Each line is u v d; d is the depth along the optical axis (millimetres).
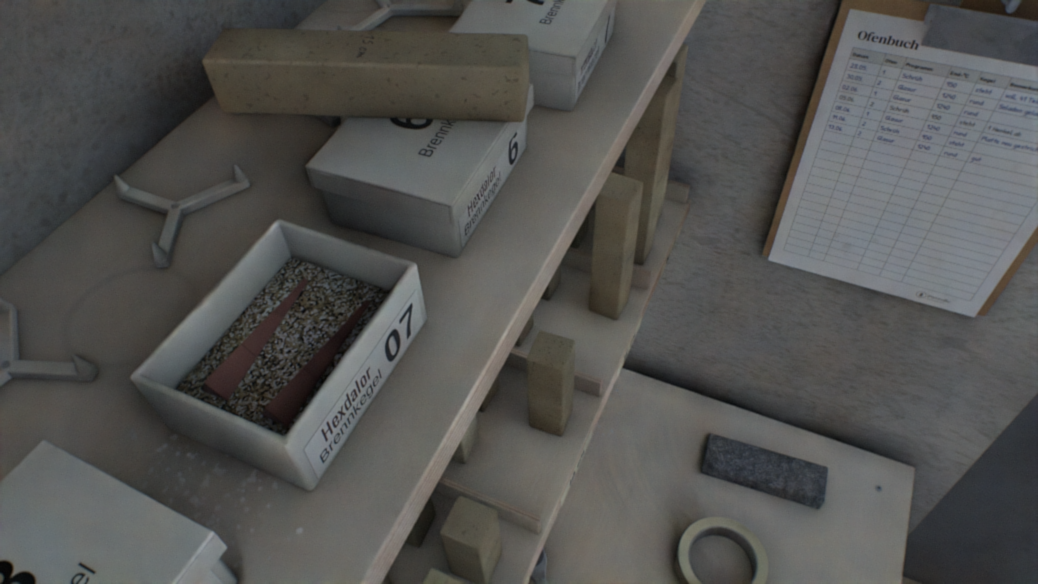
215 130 422
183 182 394
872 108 654
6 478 242
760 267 866
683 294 954
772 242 808
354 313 305
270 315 304
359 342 276
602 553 913
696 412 1037
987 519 1473
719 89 725
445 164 337
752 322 937
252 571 257
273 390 285
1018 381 826
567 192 378
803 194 747
